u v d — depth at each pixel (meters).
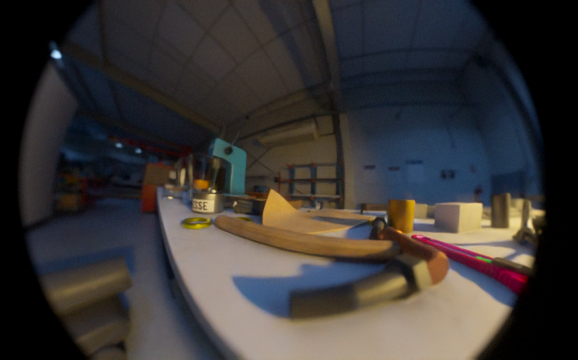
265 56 1.905
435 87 1.141
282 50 1.742
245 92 3.087
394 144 1.865
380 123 2.046
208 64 1.943
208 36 1.231
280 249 0.123
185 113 3.491
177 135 5.675
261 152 3.915
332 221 0.258
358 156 2.300
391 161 1.892
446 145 1.157
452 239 0.068
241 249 0.114
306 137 2.757
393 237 0.087
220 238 0.133
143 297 0.294
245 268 0.081
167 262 0.454
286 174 3.259
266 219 0.234
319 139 2.802
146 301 0.282
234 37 1.373
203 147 6.838
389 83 1.858
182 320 0.293
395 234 0.089
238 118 4.461
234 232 0.149
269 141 3.126
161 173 2.240
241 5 0.748
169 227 0.126
